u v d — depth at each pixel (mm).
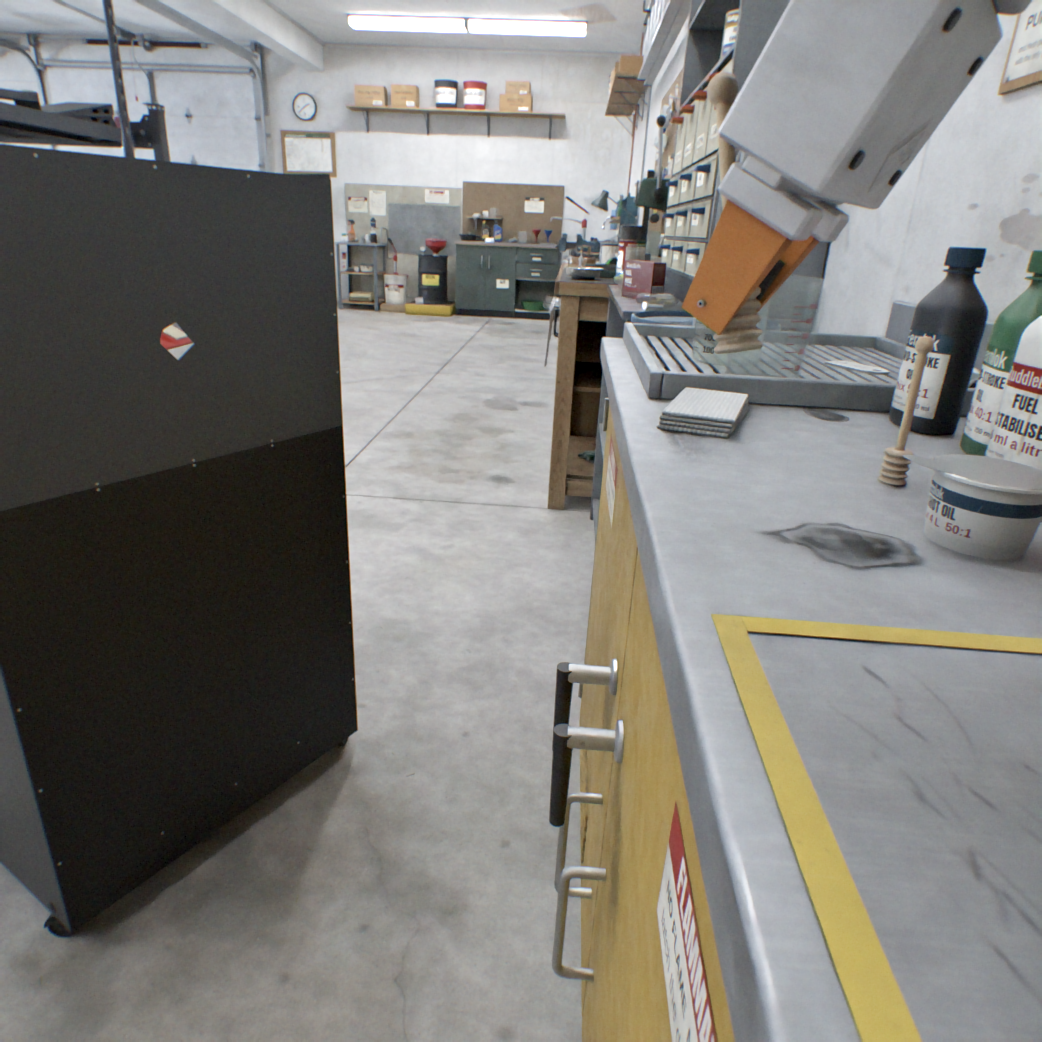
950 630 348
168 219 954
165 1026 1029
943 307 673
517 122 8942
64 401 902
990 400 610
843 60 222
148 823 1165
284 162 9307
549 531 2782
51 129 6506
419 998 1082
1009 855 220
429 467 3451
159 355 989
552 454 2913
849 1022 171
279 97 9041
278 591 1275
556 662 1941
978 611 368
